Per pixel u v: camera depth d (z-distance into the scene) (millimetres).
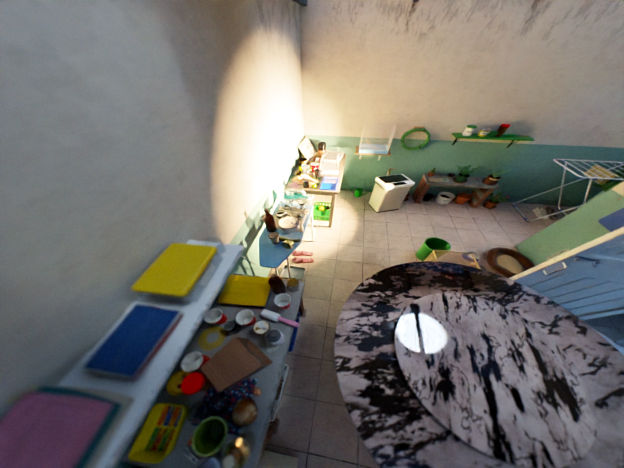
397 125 2566
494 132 2345
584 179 2790
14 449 406
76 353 580
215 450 736
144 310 652
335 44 2015
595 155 2513
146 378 558
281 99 1795
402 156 2908
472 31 1807
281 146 2007
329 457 1290
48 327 511
